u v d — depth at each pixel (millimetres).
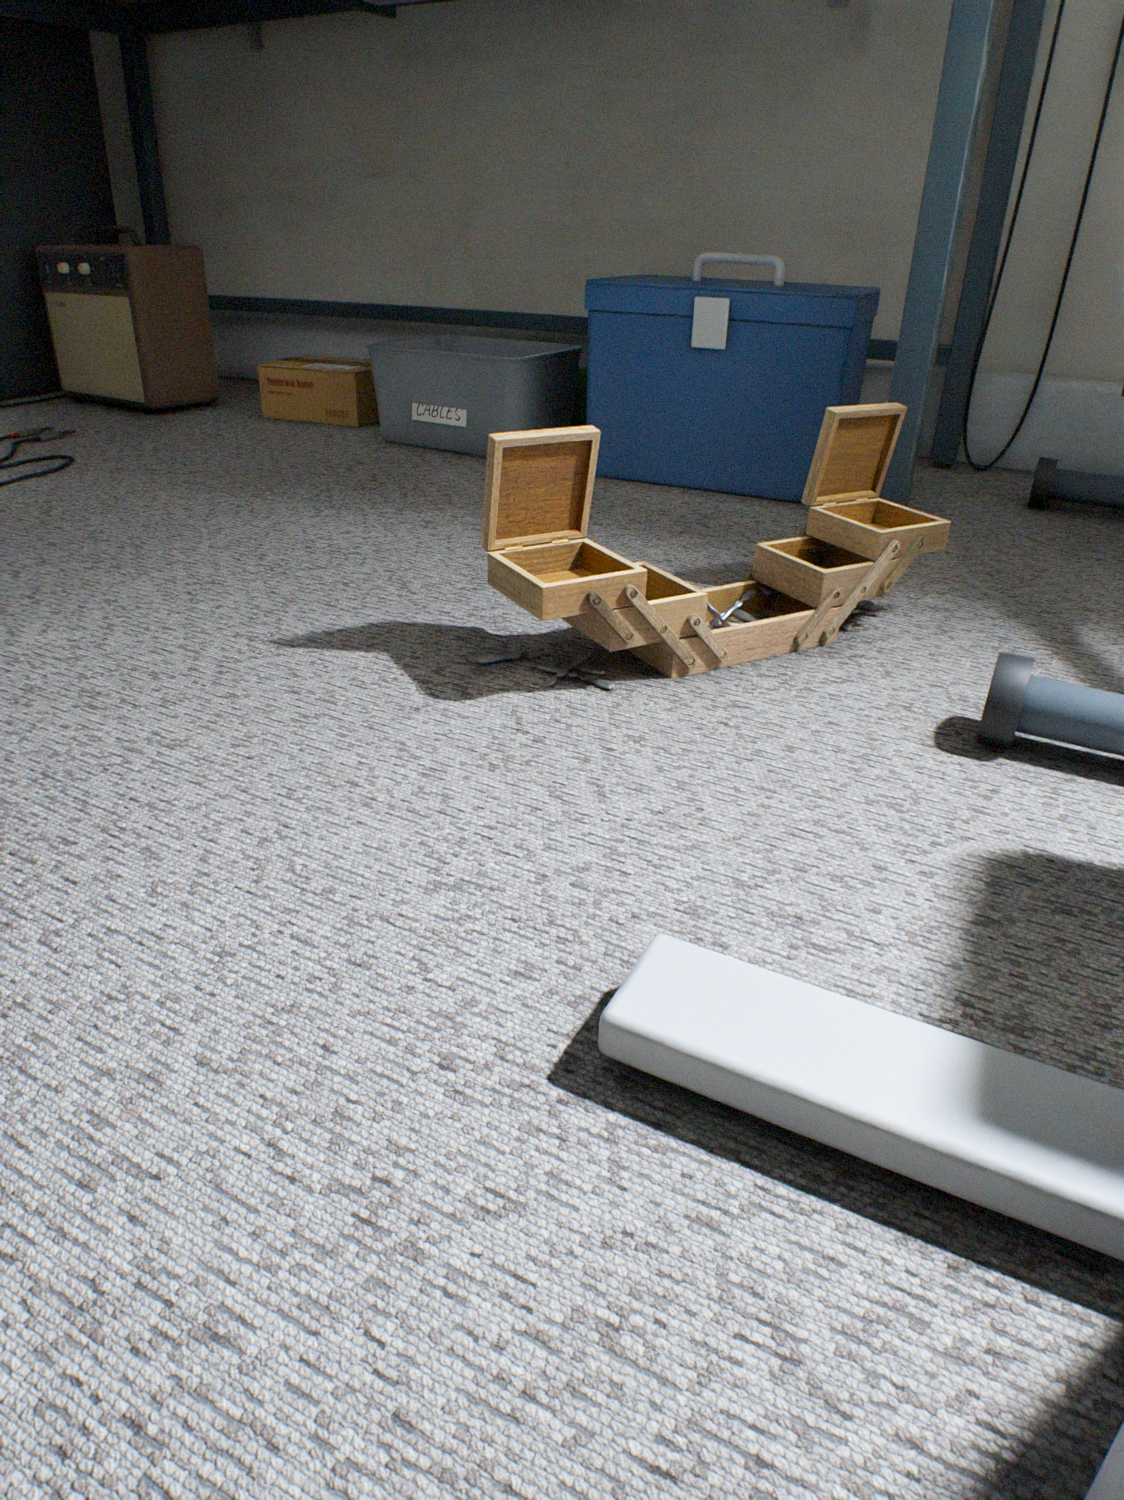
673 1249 363
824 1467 296
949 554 1158
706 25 1539
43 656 835
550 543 813
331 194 1990
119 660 831
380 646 869
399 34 1780
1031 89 1375
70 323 1870
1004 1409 312
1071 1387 318
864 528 885
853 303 1203
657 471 1411
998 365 1552
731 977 448
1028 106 1386
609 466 1438
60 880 556
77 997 473
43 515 1227
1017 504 1387
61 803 628
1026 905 555
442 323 1906
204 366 1899
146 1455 294
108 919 526
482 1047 452
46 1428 300
